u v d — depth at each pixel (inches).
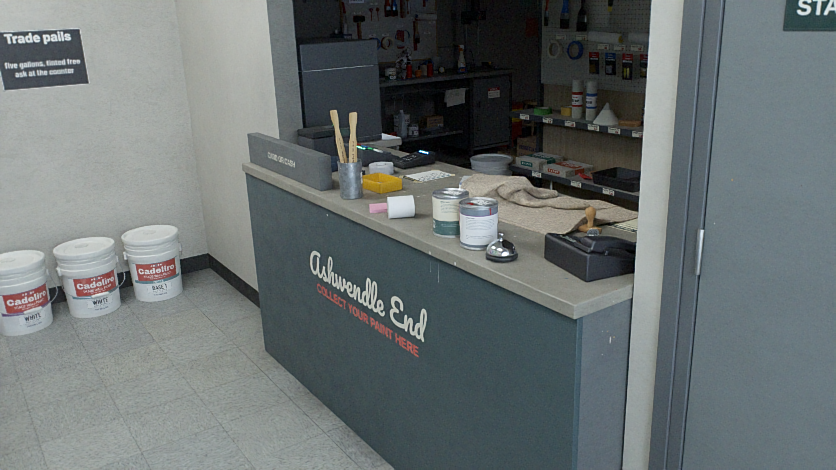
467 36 293.03
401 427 95.25
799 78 49.92
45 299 148.16
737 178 55.36
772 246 54.11
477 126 287.33
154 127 164.06
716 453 62.30
